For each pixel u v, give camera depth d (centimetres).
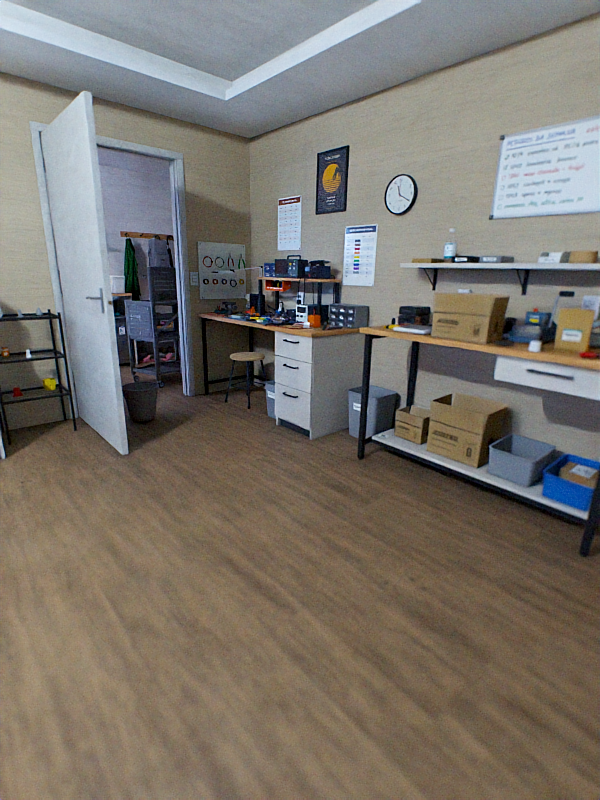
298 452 290.6
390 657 136.4
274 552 186.3
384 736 112.8
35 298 309.3
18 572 170.0
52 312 318.7
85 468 259.8
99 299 251.6
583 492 194.7
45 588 161.9
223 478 251.7
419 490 243.2
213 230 390.7
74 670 129.1
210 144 370.1
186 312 390.4
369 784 101.9
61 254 302.6
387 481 252.9
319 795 99.5
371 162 299.4
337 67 253.6
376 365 328.8
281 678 128.4
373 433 305.9
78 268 277.8
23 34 224.7
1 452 268.2
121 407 269.9
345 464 274.1
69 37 250.6
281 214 378.5
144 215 555.8
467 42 222.5
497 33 213.4
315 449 296.2
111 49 266.1
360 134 302.1
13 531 196.2
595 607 159.0
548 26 206.0
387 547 191.6
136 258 561.6
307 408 306.3
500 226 242.6
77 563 176.1
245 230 413.2
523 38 217.1
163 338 434.5
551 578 174.0
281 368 320.8
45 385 312.7
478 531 205.2
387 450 297.5
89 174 232.2
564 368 180.2
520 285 240.3
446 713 119.1
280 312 322.3
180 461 272.6
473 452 238.0
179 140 351.8
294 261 341.3
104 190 517.6
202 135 363.6
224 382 437.7
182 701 120.7
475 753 109.1
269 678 128.3
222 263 402.3
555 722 117.2
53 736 110.6
